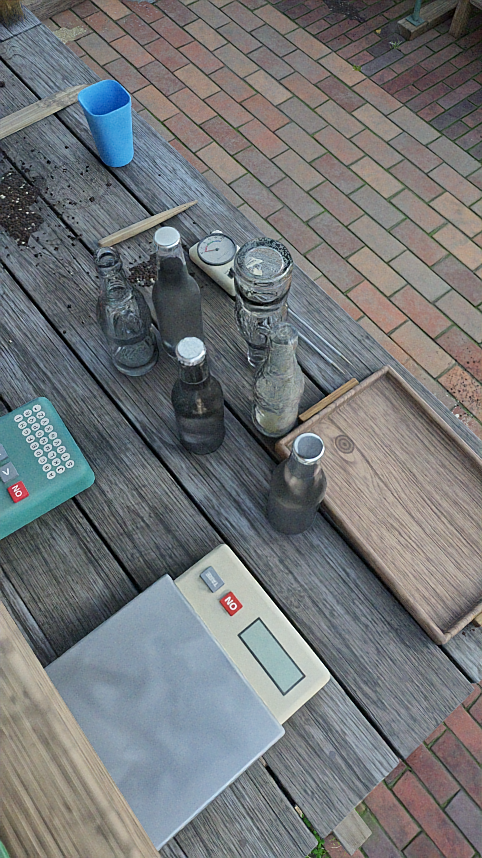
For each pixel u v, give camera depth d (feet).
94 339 2.581
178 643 1.942
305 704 2.002
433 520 2.234
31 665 0.577
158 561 2.194
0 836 0.497
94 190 2.929
